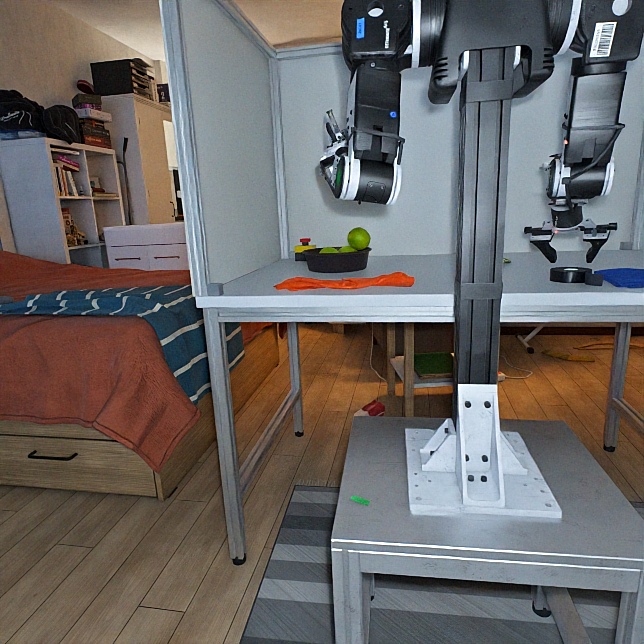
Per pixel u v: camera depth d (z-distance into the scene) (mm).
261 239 1558
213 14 1174
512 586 1147
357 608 681
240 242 1365
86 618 1119
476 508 697
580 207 933
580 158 684
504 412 2098
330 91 1644
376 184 628
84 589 1207
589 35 601
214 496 1577
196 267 1058
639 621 618
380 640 1021
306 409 2225
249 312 1073
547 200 1604
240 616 1105
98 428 1369
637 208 1535
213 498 1566
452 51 608
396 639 1022
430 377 1996
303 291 1077
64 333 1483
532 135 1563
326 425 2052
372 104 622
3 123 3042
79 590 1205
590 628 1026
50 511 1537
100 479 1577
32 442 1591
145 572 1255
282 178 1721
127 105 3797
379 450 891
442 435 835
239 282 1259
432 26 616
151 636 1063
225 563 1274
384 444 912
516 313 972
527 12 585
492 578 637
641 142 1508
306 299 1029
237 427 2073
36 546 1375
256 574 1230
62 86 3770
